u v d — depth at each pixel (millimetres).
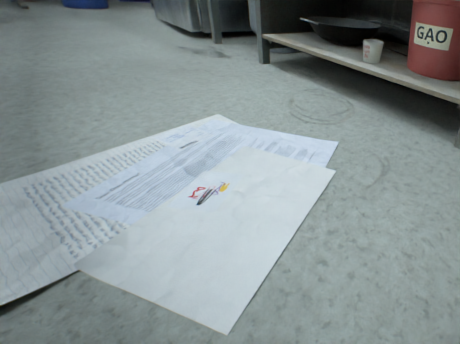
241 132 624
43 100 655
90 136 546
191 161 510
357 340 282
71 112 620
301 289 322
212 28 1339
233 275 326
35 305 277
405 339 288
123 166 477
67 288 294
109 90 746
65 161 472
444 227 436
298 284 327
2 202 380
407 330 296
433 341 289
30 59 886
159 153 521
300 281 330
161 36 1377
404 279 348
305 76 1059
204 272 325
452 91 689
